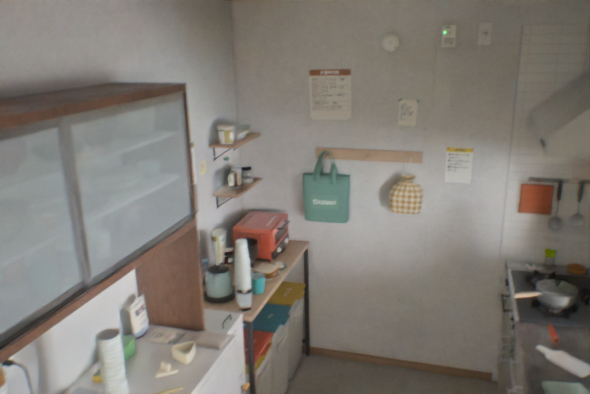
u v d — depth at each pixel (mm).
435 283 3470
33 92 1849
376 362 3753
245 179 3446
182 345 2291
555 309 2643
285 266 3208
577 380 2156
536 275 3032
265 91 3420
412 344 3642
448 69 3076
